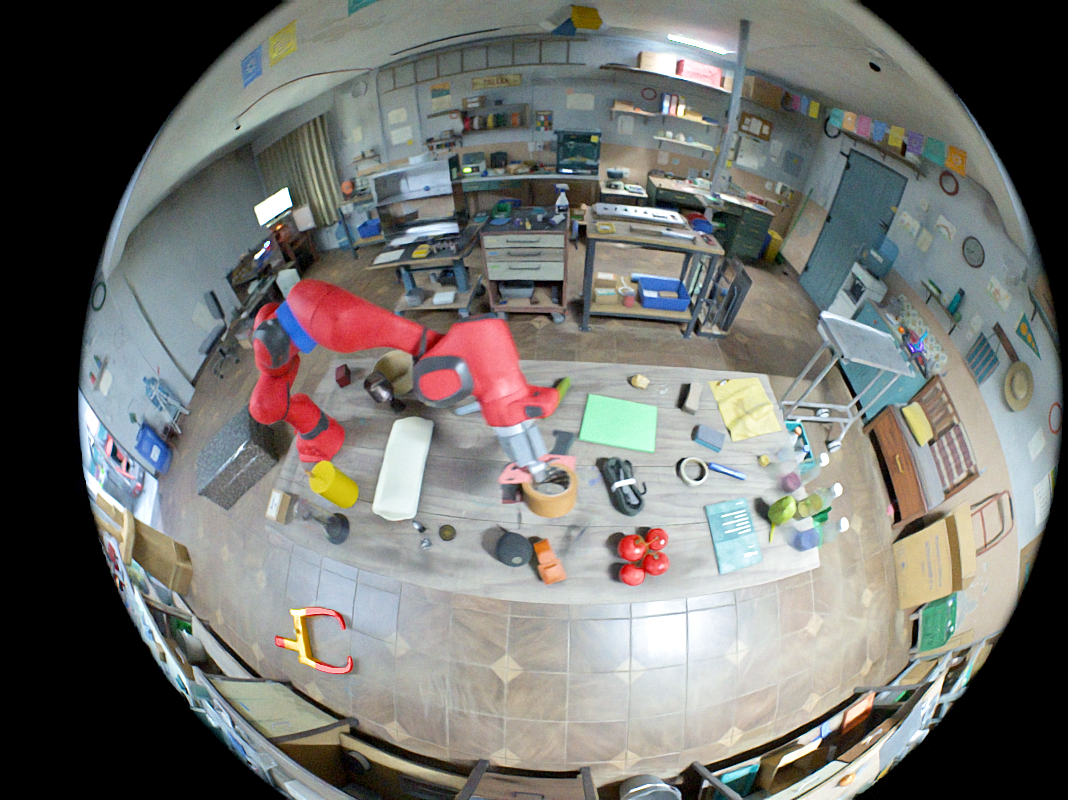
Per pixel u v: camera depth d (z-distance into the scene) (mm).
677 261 3139
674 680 995
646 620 1203
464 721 822
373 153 2469
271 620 876
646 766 664
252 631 756
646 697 948
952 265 844
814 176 2381
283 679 618
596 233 1676
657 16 882
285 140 1778
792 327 2597
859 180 1672
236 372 2024
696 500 826
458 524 765
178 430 1393
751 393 1066
